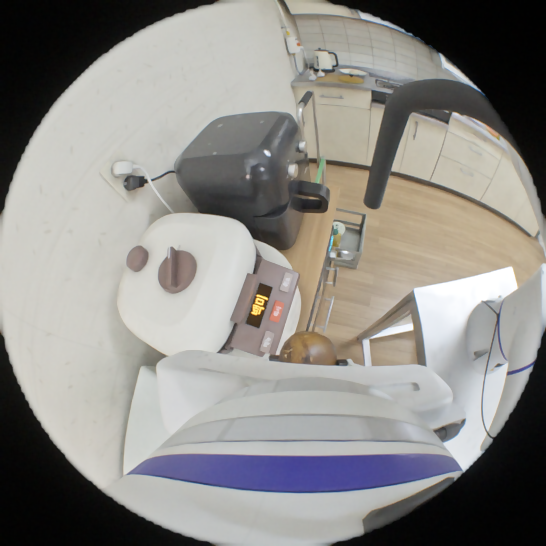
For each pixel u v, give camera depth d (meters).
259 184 0.366
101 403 0.380
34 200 0.177
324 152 1.619
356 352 1.152
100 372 0.393
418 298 0.419
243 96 0.698
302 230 0.606
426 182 1.487
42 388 0.190
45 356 0.229
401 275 1.268
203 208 0.478
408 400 0.085
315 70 1.131
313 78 1.005
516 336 0.168
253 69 0.672
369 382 0.117
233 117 0.423
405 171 1.445
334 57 1.064
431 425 0.071
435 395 0.083
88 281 0.357
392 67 0.922
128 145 0.360
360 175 1.669
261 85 0.784
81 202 0.298
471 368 0.313
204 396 0.095
